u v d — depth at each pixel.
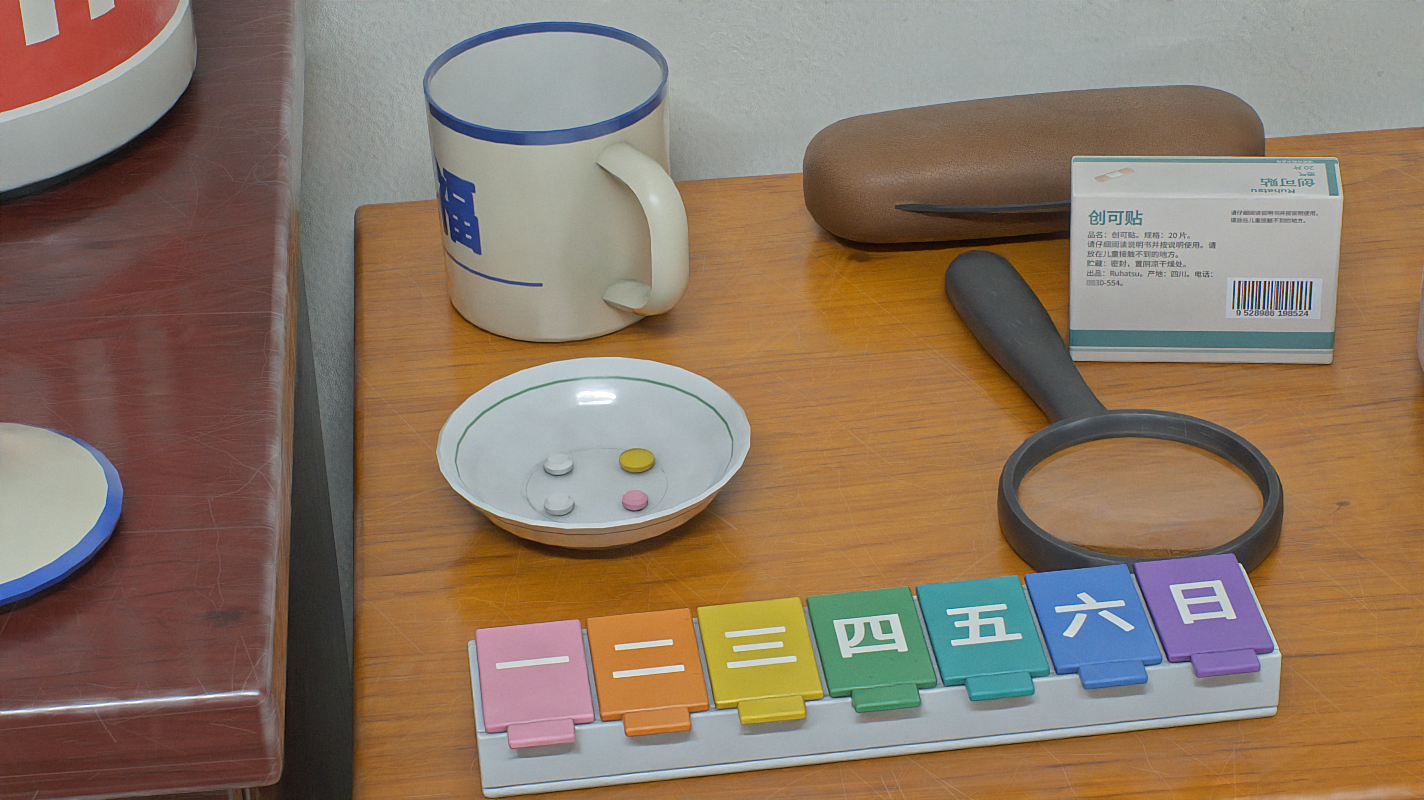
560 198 1.118
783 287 1.176
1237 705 0.962
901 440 1.093
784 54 1.237
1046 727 0.958
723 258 1.194
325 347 1.285
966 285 1.141
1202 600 0.971
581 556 1.046
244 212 1.006
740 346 1.144
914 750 0.957
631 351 1.144
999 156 1.170
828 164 1.176
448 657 1.005
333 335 1.282
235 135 1.046
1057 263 1.182
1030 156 1.171
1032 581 0.982
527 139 1.106
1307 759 0.951
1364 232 1.192
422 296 1.180
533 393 1.089
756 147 1.256
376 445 1.102
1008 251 1.190
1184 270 1.106
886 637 0.962
